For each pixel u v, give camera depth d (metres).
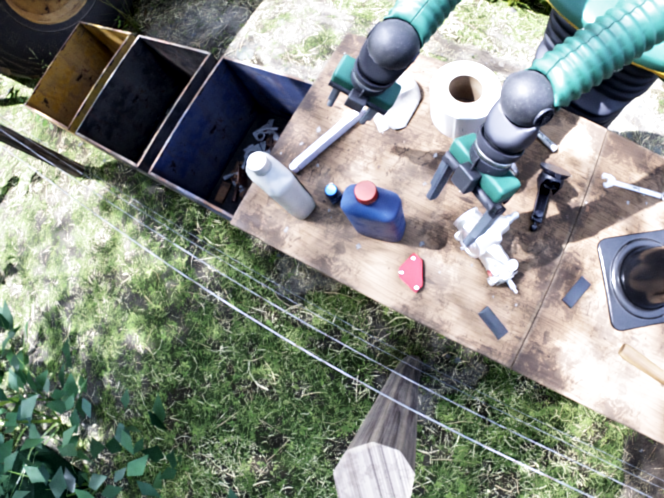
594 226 0.791
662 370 0.678
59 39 2.019
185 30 2.287
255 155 0.719
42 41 1.927
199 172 1.616
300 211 0.873
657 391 0.694
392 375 0.928
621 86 0.840
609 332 0.742
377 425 0.422
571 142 0.837
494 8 1.881
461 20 1.899
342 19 2.047
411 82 0.902
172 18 2.345
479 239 0.749
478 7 1.900
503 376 1.539
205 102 1.443
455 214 0.861
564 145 0.839
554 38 0.902
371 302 1.711
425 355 1.622
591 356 0.741
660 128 1.583
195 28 2.271
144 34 2.372
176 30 2.306
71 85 1.827
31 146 1.820
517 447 1.466
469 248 0.771
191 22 2.293
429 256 0.854
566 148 0.837
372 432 0.396
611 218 0.786
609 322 0.746
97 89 1.560
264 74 1.385
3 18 1.671
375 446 0.353
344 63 0.607
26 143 1.786
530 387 1.506
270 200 0.955
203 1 2.317
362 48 0.529
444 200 0.872
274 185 0.749
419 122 0.920
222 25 2.224
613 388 0.717
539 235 0.814
